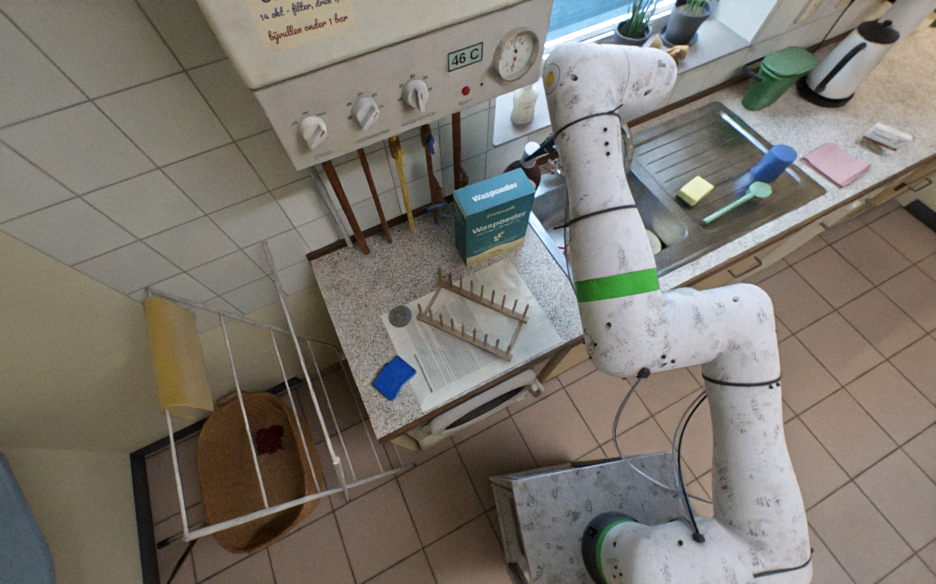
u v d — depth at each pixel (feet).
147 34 1.876
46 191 2.247
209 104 2.260
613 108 1.895
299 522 4.874
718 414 2.033
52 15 1.680
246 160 2.660
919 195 7.124
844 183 3.993
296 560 5.207
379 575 5.106
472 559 5.150
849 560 5.018
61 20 1.705
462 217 3.134
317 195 3.212
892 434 5.656
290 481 5.607
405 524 5.352
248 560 5.226
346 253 3.848
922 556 5.011
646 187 4.110
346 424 5.960
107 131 2.137
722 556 1.933
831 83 4.344
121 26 1.810
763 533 1.917
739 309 1.862
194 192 2.681
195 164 2.519
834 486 5.388
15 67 1.761
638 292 1.800
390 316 3.507
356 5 1.308
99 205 2.455
